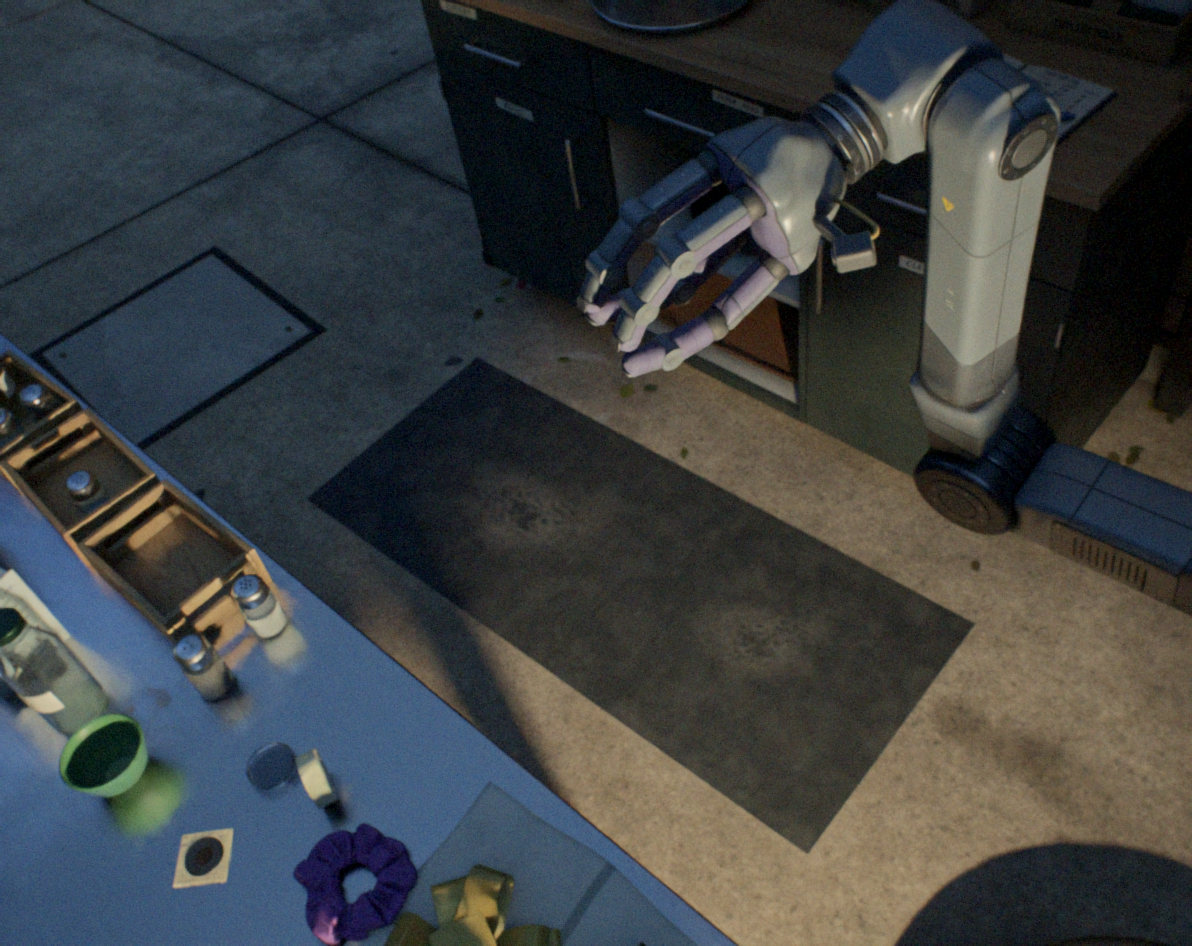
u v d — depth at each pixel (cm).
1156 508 95.2
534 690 218.5
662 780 202.5
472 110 250.1
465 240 321.3
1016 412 100.6
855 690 209.1
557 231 257.3
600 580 233.7
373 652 120.2
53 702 114.0
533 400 272.5
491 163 258.4
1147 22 169.8
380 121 372.4
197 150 375.1
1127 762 193.7
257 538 254.5
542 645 224.6
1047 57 177.8
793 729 205.4
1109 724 198.7
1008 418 99.0
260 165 363.4
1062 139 162.2
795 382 240.1
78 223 354.0
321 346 297.6
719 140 73.1
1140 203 174.7
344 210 339.6
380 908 99.5
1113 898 179.1
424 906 100.8
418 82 386.9
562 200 248.0
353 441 271.7
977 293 81.6
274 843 106.8
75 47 441.2
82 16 460.2
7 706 121.6
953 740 200.5
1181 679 202.7
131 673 122.4
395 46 407.0
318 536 252.6
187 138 381.4
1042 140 70.8
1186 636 208.3
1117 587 217.2
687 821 196.7
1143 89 168.5
